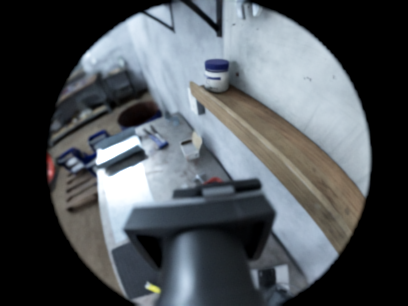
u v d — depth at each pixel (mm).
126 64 2532
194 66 479
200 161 725
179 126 907
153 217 74
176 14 369
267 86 219
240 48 221
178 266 53
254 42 187
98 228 1229
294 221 356
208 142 760
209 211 78
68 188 1380
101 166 666
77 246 1056
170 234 72
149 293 359
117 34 1906
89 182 1445
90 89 1993
